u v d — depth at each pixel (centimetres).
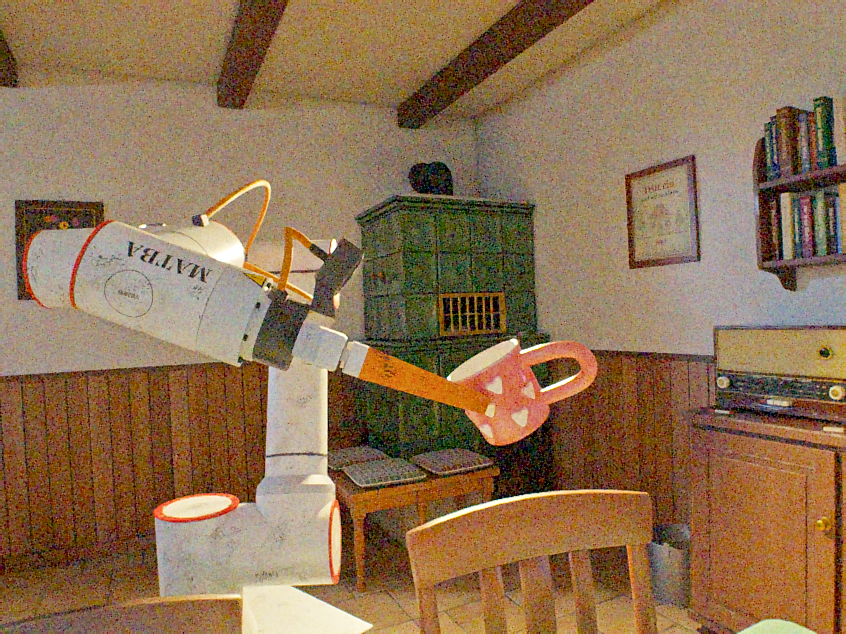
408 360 287.1
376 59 292.6
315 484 79.9
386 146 359.6
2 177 268.5
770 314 207.0
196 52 274.2
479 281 318.4
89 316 285.2
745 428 173.9
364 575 242.2
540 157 327.0
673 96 241.8
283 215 330.2
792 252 182.9
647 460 262.6
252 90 323.0
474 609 223.4
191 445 305.7
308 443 82.4
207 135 311.8
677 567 213.0
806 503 157.9
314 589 245.5
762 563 170.0
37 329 274.7
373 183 355.4
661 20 245.0
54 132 278.7
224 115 316.0
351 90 331.9
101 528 285.2
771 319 206.8
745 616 175.9
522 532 83.5
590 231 292.5
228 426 314.4
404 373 43.9
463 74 286.5
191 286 42.8
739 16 211.6
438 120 376.5
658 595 221.3
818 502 154.2
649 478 261.8
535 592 83.0
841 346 159.6
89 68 283.2
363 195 352.3
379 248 325.3
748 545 174.2
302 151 335.6
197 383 307.5
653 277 256.5
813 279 192.2
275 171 328.4
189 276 43.0
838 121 166.9
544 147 323.3
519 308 329.7
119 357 291.1
